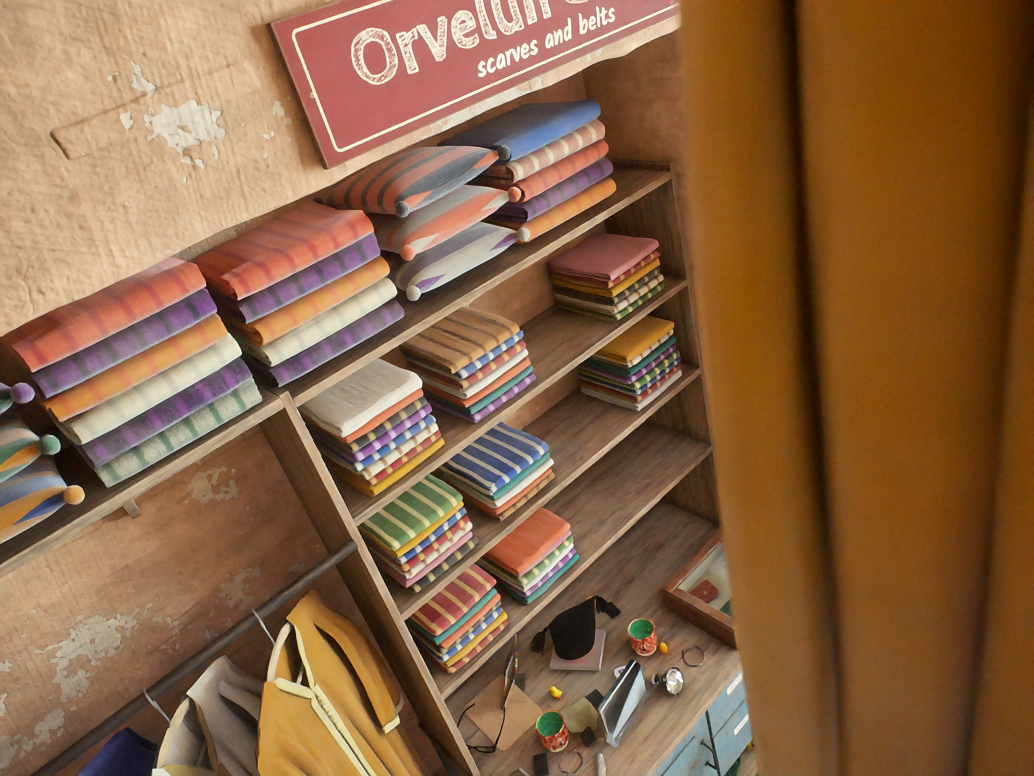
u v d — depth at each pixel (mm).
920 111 188
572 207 1775
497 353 1763
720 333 279
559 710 2210
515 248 1787
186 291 1252
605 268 1979
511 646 2292
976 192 190
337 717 1682
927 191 199
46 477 1214
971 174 188
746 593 360
